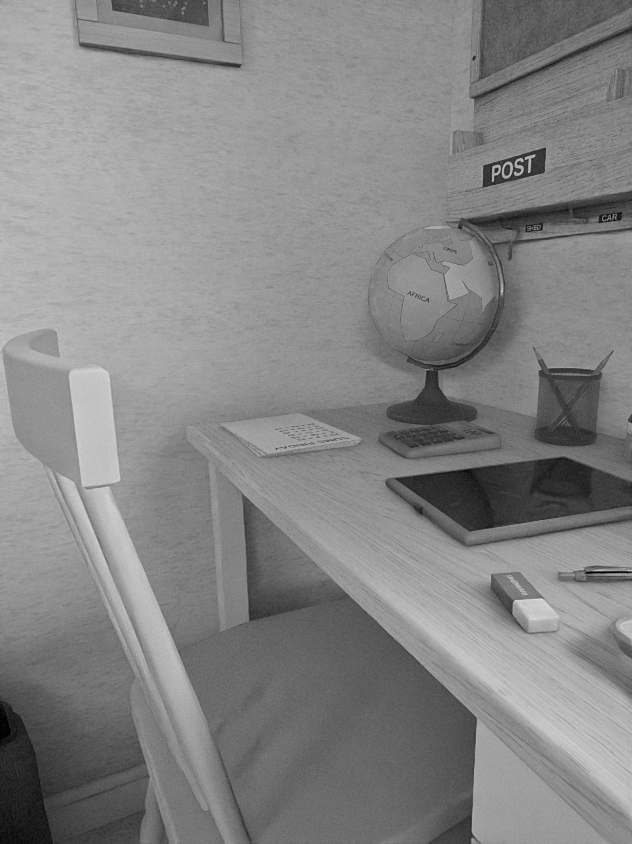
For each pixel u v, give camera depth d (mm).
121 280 915
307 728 684
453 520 531
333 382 1111
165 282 944
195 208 941
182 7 868
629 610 399
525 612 379
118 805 1079
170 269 943
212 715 709
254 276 1005
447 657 357
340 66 996
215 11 889
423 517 567
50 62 819
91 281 897
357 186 1053
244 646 844
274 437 859
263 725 691
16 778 837
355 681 764
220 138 936
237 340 1015
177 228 935
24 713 985
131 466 979
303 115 986
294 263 1031
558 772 281
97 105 854
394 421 971
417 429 841
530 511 546
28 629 960
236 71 926
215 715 709
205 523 1057
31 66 811
